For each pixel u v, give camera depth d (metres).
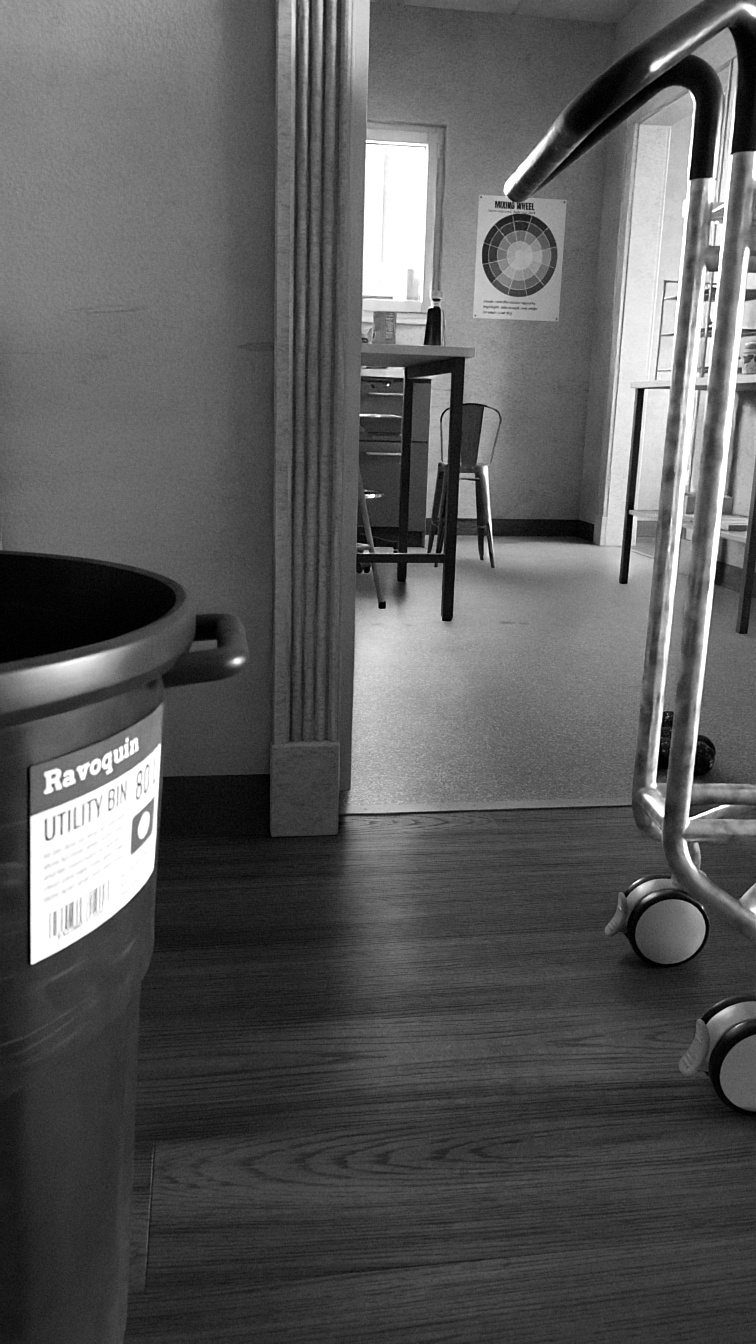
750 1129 1.054
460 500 6.148
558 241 5.869
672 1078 1.132
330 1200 0.944
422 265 5.837
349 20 1.472
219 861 1.644
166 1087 1.094
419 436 5.401
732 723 2.475
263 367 1.587
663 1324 0.824
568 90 5.684
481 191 5.744
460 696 2.646
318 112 1.496
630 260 5.514
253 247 1.544
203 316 1.557
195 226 1.525
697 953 1.356
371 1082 1.112
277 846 1.706
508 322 5.938
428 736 2.311
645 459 6.255
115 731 0.580
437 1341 0.803
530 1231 0.914
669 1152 1.018
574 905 1.528
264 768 1.744
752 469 4.290
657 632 1.174
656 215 5.477
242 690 1.706
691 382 1.109
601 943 1.420
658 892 1.344
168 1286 0.847
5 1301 0.617
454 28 5.524
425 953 1.380
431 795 1.953
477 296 5.876
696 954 1.356
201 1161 0.988
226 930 1.427
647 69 0.822
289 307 1.547
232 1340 0.799
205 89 1.483
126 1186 0.765
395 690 2.687
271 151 1.516
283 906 1.500
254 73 1.488
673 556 1.153
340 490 1.632
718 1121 1.065
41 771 0.530
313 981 1.305
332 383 1.599
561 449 6.164
